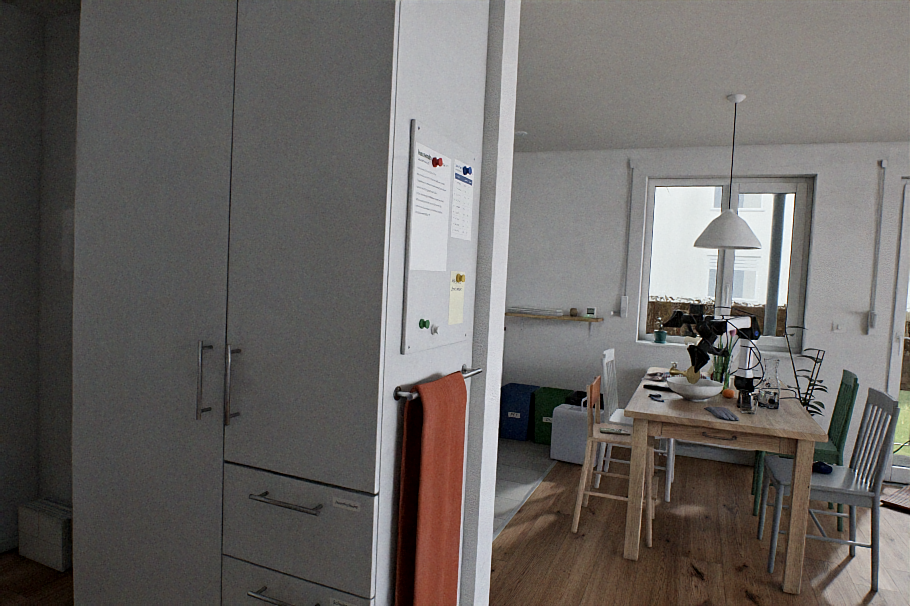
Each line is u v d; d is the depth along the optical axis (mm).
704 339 2816
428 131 1407
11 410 2564
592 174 4794
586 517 3300
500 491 3644
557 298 4940
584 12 2319
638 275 4678
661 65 2844
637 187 4659
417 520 1358
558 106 3628
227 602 1494
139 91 1561
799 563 2526
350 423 1328
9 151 2486
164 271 1542
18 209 2539
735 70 2849
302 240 1364
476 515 1831
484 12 1727
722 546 2993
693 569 2737
